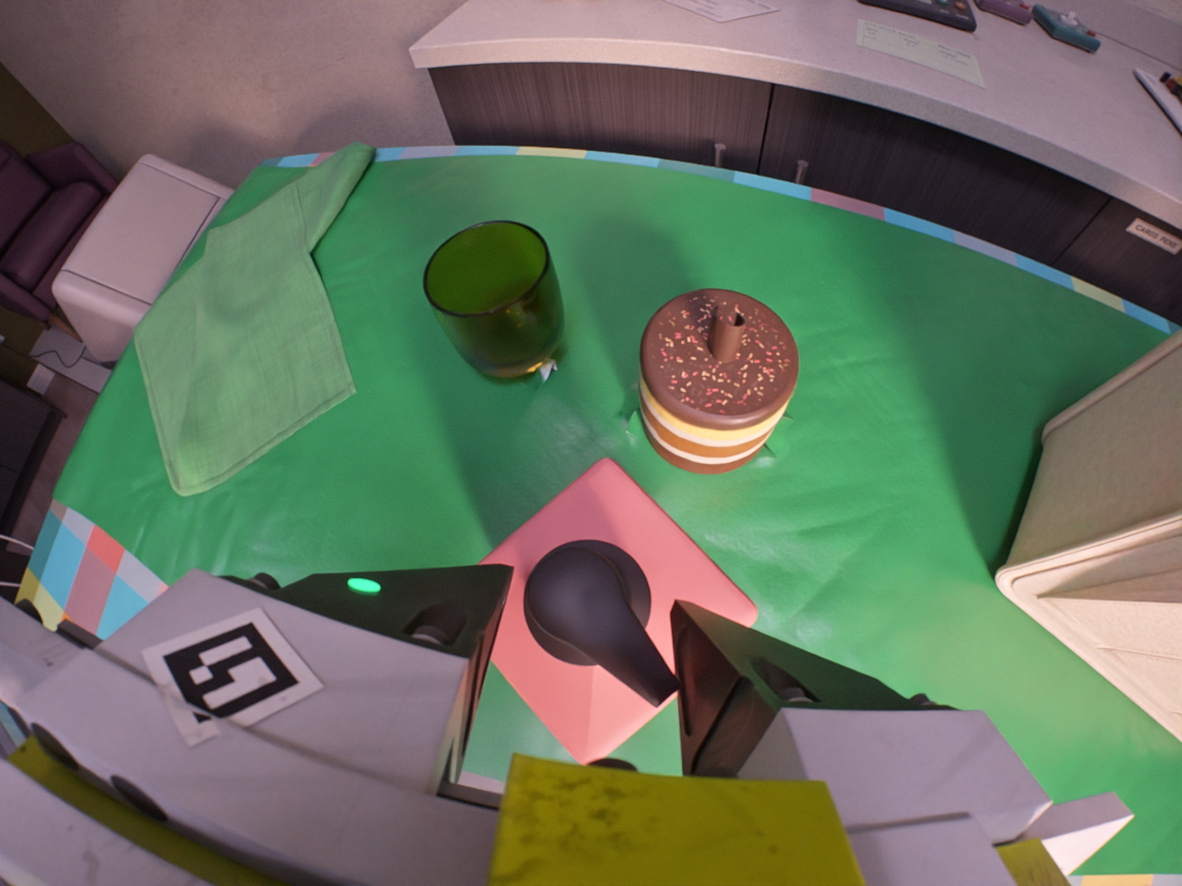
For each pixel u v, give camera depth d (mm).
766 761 56
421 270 389
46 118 1258
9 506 1337
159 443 360
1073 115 315
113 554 323
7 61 970
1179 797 157
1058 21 382
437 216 415
